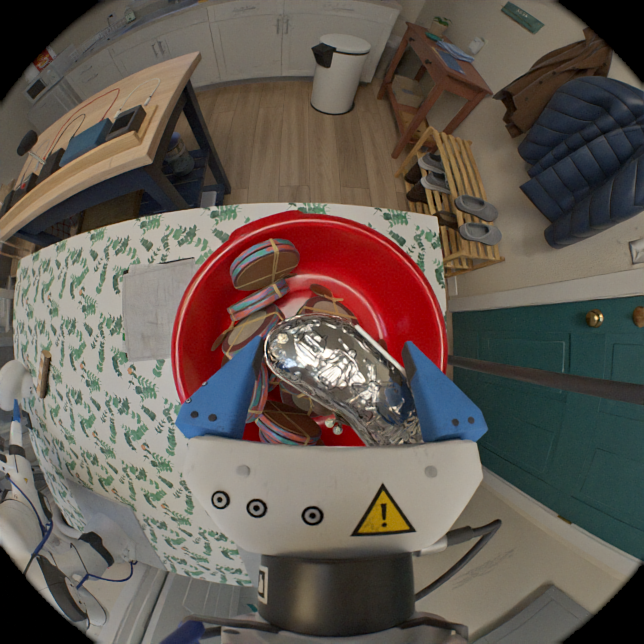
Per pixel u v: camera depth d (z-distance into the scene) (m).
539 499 0.555
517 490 0.700
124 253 0.381
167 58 0.632
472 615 0.226
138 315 0.384
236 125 1.196
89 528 0.246
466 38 0.486
